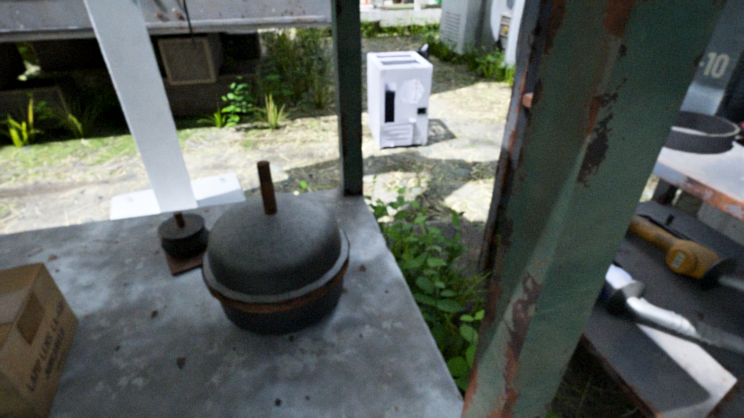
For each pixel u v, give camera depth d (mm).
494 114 1959
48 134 1779
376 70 1492
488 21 2773
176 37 1647
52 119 1802
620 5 125
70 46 2737
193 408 399
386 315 500
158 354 453
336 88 657
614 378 597
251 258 411
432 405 399
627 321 672
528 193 186
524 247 195
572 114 152
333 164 1500
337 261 468
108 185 1374
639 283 653
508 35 2453
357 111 664
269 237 426
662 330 655
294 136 1738
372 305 515
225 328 484
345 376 428
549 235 175
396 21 3858
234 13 1559
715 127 533
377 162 1512
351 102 653
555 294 192
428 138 1707
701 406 544
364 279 556
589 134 146
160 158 1054
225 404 402
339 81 630
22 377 364
